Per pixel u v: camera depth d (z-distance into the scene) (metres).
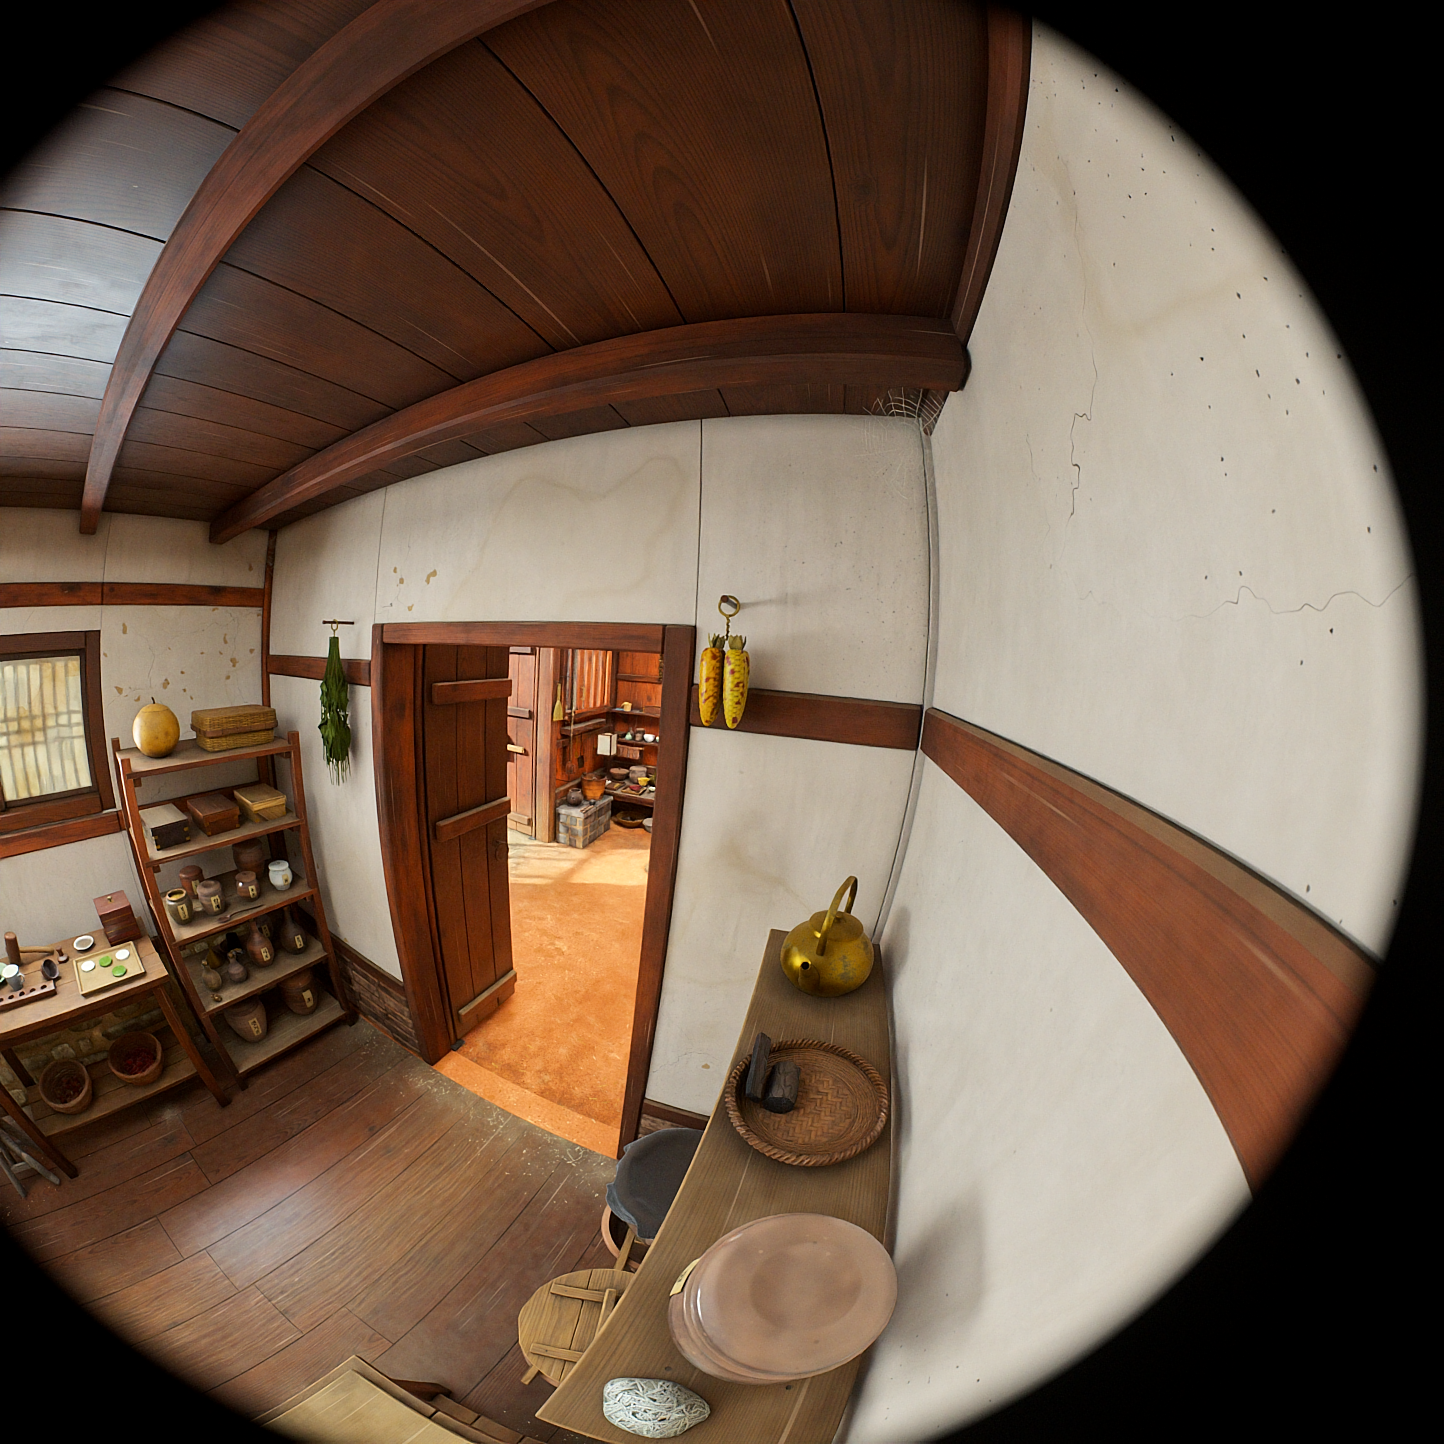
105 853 1.045
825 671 0.857
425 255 0.381
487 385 0.721
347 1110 1.221
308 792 1.720
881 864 0.830
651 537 0.983
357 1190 0.845
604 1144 1.291
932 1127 0.268
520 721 4.443
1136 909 0.128
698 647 0.963
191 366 0.454
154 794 1.296
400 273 0.407
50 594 0.786
